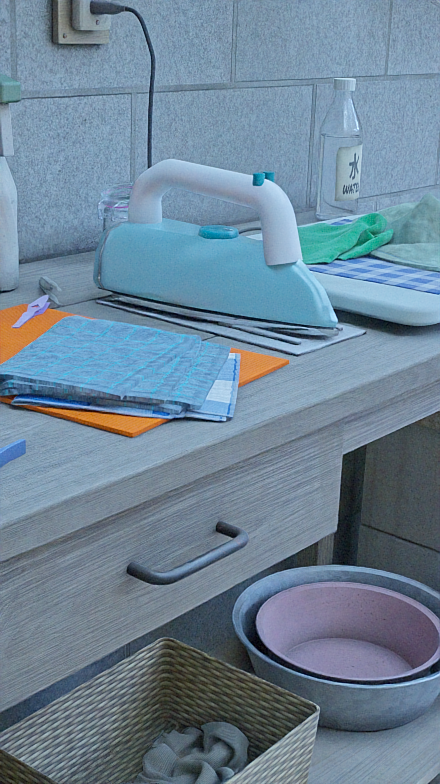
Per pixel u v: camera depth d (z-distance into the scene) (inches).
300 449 38.57
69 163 56.58
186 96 61.82
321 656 69.54
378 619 70.99
